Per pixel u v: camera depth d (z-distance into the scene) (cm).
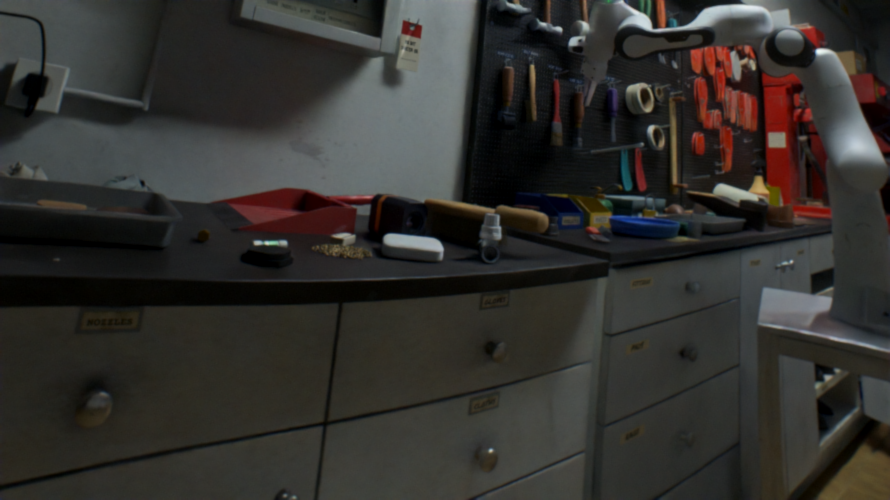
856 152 96.0
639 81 181.9
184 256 52.8
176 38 96.5
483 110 135.7
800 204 224.3
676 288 101.6
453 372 62.3
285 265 56.6
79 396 39.4
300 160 106.9
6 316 37.6
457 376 62.5
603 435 81.2
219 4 103.0
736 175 218.5
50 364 38.7
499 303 68.7
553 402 71.2
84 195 64.0
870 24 475.4
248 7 96.6
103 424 39.9
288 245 68.0
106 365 41.0
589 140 159.3
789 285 138.4
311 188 107.1
